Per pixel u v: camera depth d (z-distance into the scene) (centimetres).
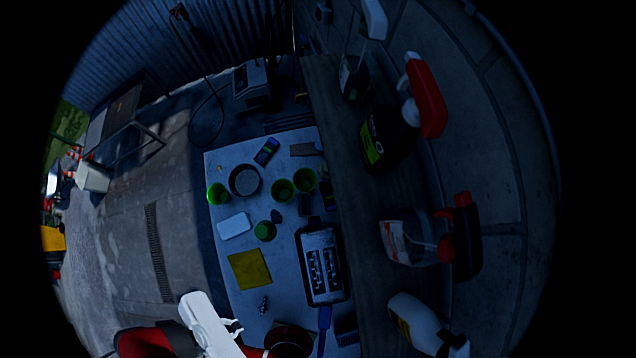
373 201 40.1
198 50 146.4
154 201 180.1
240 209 88.8
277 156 90.9
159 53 124.2
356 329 80.9
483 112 18.4
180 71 163.3
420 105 19.1
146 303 167.9
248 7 113.4
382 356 36.1
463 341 14.0
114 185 183.7
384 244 37.0
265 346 78.8
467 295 26.8
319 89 42.9
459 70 19.7
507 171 16.5
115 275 171.4
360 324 37.4
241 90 151.2
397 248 31.0
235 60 178.0
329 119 42.1
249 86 147.4
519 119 11.7
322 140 41.6
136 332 22.5
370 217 39.8
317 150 88.6
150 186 181.8
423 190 40.1
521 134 12.1
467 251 15.6
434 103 17.1
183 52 140.2
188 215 177.7
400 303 32.9
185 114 189.4
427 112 18.2
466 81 19.4
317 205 88.3
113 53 85.5
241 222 84.9
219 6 102.5
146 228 177.2
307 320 83.0
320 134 41.9
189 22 101.3
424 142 37.4
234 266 85.5
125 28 69.6
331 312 80.0
